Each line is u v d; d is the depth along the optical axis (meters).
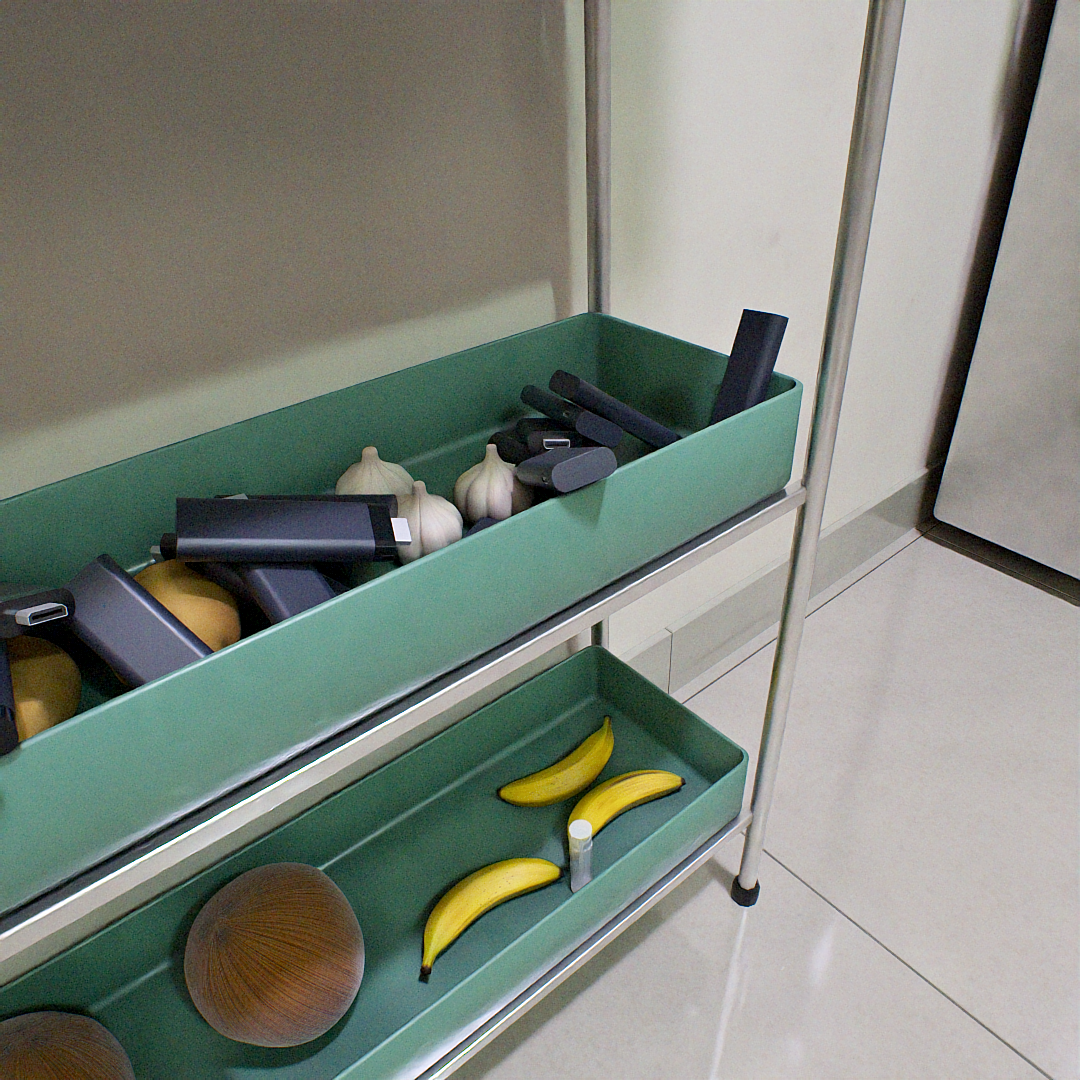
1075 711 0.885
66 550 0.404
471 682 0.364
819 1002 0.642
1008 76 0.877
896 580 1.094
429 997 0.536
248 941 0.460
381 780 0.625
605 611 0.406
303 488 0.477
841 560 1.081
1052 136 0.847
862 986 0.651
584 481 0.357
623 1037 0.627
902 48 0.738
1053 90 0.830
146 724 0.273
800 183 0.725
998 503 1.054
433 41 0.464
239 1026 0.457
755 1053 0.612
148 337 0.433
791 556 0.518
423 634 0.339
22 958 0.540
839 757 0.848
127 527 0.419
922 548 1.153
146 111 0.388
